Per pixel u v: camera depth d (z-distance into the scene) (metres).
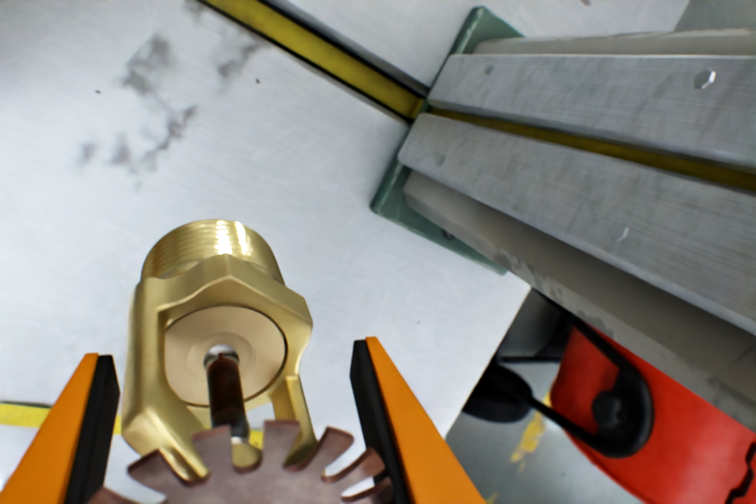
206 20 0.250
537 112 0.195
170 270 0.088
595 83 0.174
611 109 0.163
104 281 0.269
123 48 0.242
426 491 0.067
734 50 0.147
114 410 0.080
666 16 0.329
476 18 0.279
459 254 0.318
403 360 0.340
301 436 0.083
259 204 0.283
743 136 0.123
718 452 0.764
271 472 0.058
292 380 0.094
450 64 0.272
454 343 0.349
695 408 0.783
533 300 1.337
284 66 0.267
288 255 0.296
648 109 0.150
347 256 0.308
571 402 0.996
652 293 0.142
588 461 1.585
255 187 0.280
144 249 0.271
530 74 0.208
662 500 0.816
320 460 0.060
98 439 0.071
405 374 0.344
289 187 0.285
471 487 0.068
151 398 0.065
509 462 1.479
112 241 0.265
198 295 0.081
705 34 0.160
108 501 0.053
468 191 0.216
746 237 0.113
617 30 0.320
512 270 0.200
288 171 0.283
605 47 0.195
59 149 0.246
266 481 0.059
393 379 0.083
